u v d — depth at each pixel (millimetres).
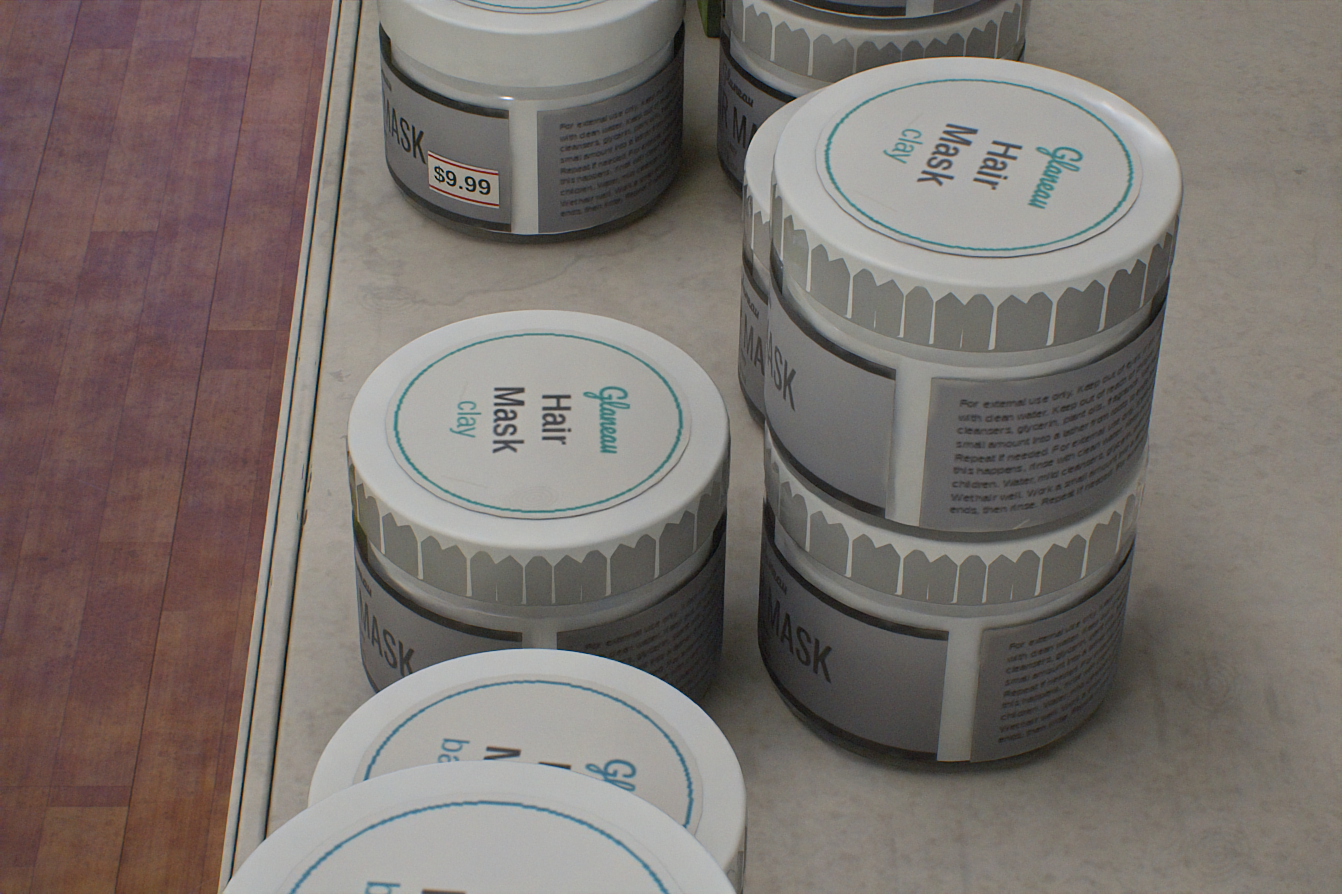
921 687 674
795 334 639
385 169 874
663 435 674
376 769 594
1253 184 875
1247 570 748
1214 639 729
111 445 2788
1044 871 671
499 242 848
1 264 2997
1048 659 675
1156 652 725
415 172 845
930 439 629
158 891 2374
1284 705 712
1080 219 620
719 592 695
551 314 707
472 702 608
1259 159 885
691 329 819
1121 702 712
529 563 648
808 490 661
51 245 3023
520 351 696
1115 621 690
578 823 490
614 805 493
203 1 3377
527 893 478
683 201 864
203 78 3258
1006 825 681
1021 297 606
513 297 829
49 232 3040
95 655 2576
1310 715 709
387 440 671
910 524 648
